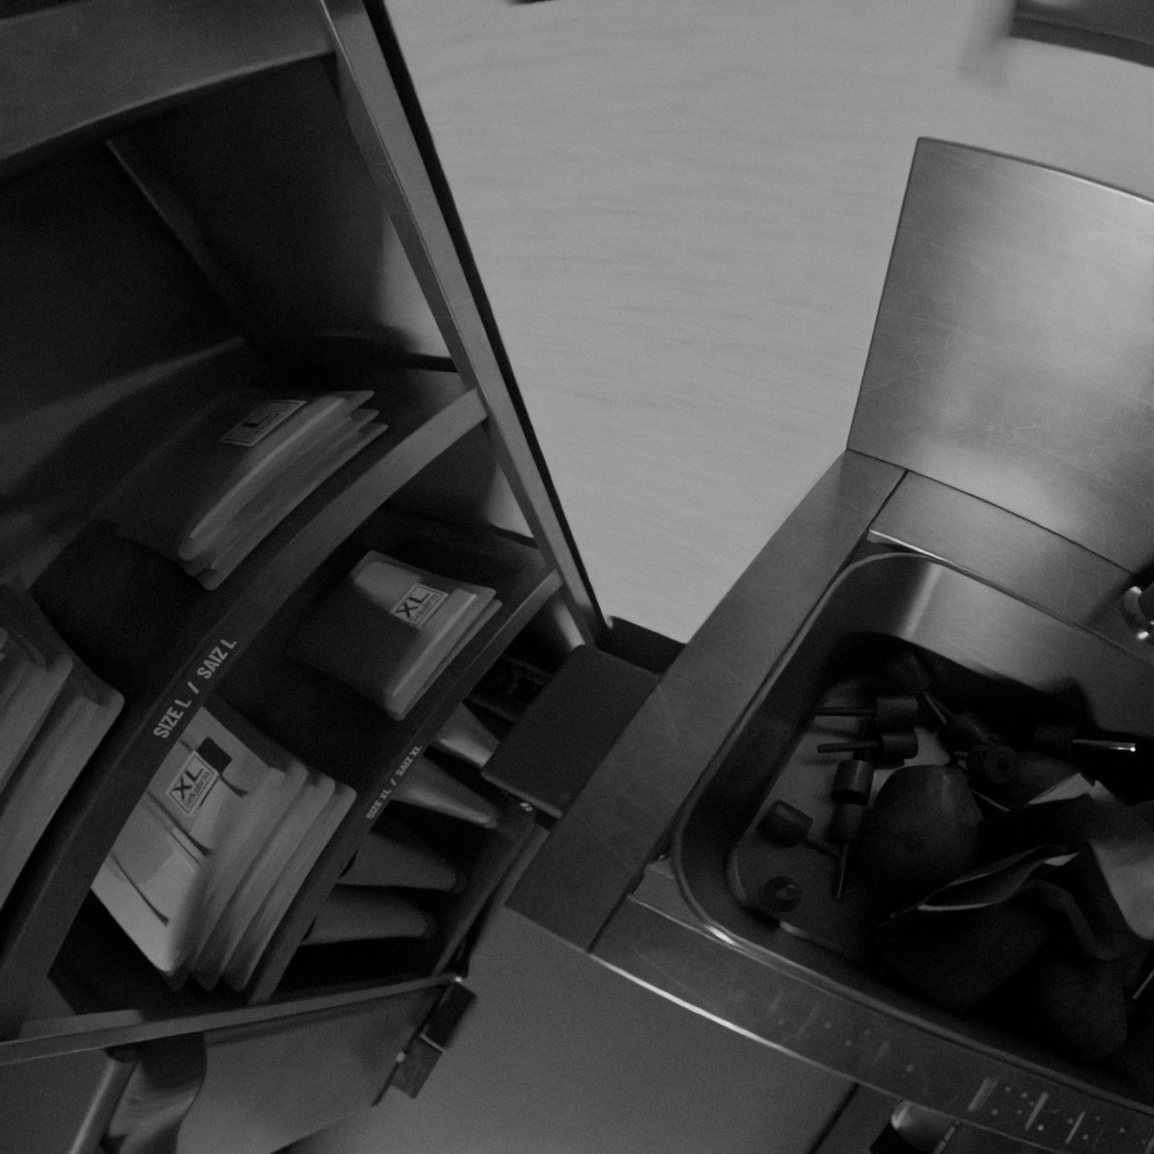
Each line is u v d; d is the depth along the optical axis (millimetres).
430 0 102
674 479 430
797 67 110
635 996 997
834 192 159
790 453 348
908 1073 200
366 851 637
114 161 171
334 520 317
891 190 149
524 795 652
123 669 267
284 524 301
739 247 204
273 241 260
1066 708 329
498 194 201
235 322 331
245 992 454
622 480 460
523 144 167
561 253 236
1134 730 309
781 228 186
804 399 296
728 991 212
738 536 472
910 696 357
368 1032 754
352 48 110
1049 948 292
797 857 364
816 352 257
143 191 194
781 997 211
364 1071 792
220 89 117
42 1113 276
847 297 214
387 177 173
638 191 185
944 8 79
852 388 272
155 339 306
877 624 343
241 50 89
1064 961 279
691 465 404
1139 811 272
